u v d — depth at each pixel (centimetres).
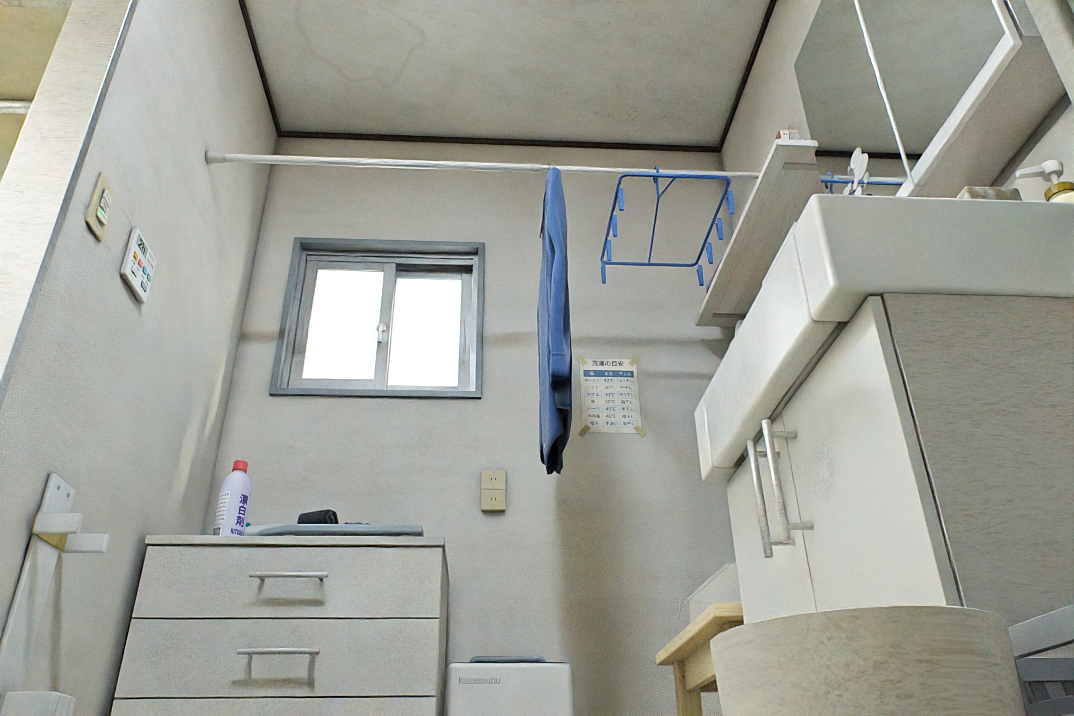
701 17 259.5
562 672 190.5
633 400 256.0
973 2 123.6
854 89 163.3
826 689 47.1
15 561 135.8
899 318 90.0
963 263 93.7
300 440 242.5
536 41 266.6
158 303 193.0
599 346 264.9
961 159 136.7
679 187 300.1
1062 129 121.9
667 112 294.4
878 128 153.0
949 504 79.6
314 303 272.1
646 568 230.5
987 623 49.0
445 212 287.5
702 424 143.9
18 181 148.3
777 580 117.5
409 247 279.3
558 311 178.4
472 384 258.6
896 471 84.3
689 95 287.6
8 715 126.8
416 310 277.8
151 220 188.1
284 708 169.7
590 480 242.2
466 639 218.1
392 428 246.2
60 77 161.3
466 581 225.5
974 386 86.3
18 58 238.8
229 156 223.9
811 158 196.8
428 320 276.2
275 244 276.1
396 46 267.6
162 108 193.1
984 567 76.7
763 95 262.4
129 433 178.6
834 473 99.2
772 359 109.5
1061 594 75.9
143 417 185.8
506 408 251.9
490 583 225.7
